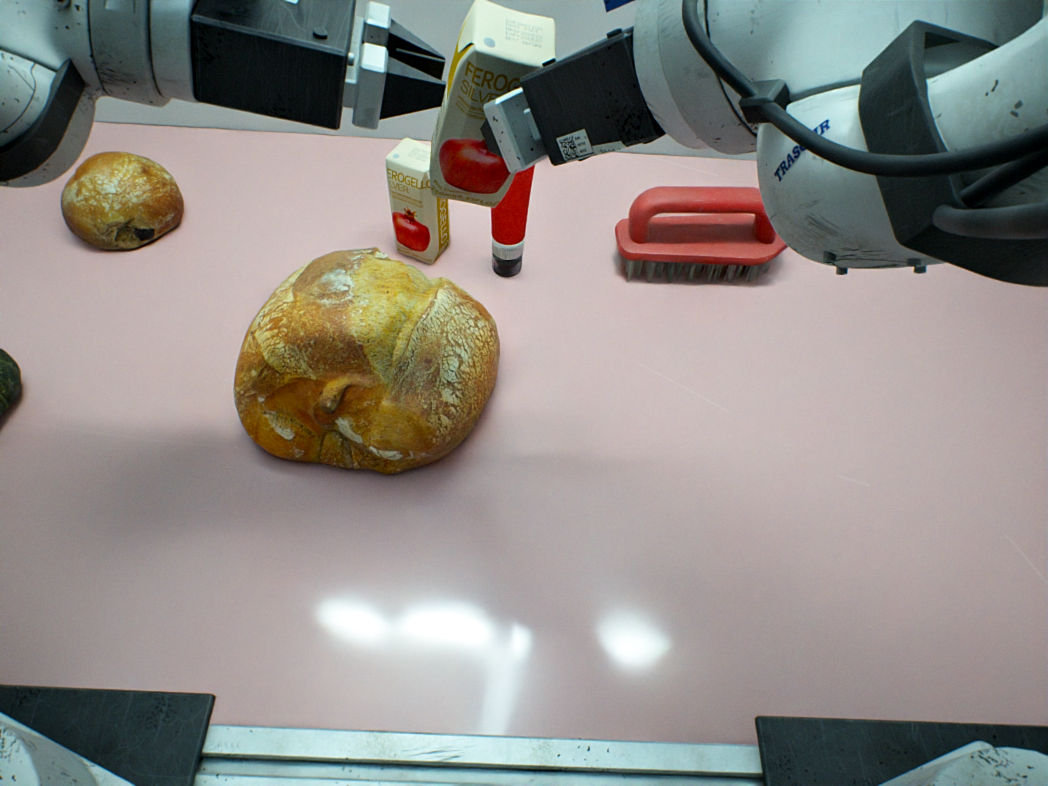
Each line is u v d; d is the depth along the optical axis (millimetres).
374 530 511
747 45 224
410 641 467
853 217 194
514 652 466
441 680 453
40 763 316
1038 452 581
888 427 588
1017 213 95
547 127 312
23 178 304
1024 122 145
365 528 512
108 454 536
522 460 552
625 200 743
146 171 650
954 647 483
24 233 670
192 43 302
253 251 671
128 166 644
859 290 682
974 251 169
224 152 756
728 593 497
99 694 395
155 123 776
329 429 512
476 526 517
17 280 635
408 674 454
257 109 326
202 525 507
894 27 188
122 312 619
